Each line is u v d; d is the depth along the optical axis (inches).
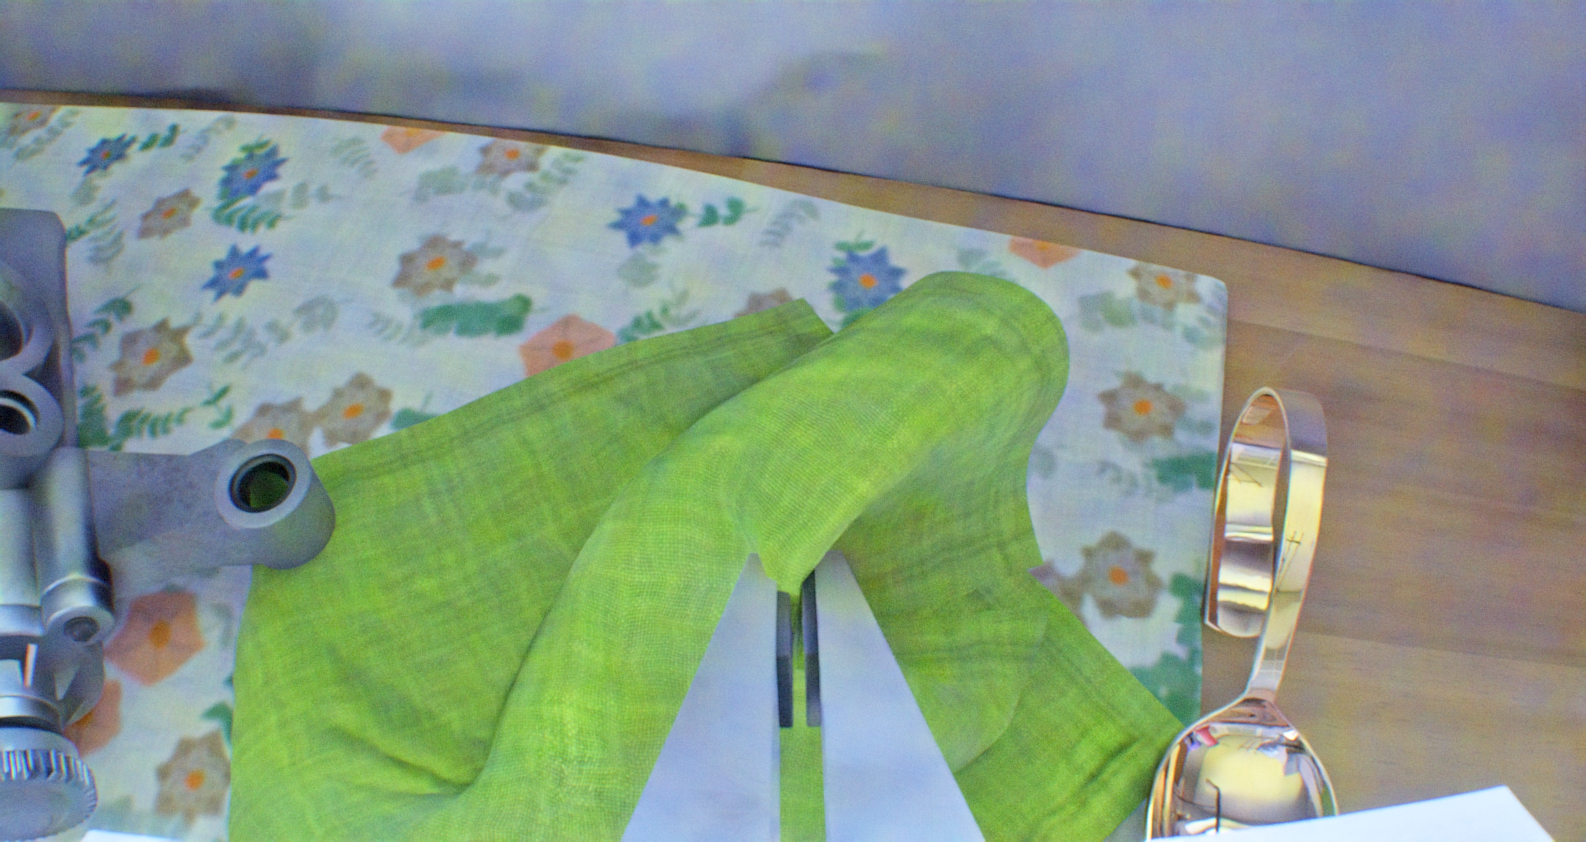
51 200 11.91
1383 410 10.41
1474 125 9.92
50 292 9.12
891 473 6.94
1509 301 11.33
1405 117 10.08
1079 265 11.37
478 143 12.33
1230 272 11.42
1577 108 9.40
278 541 7.97
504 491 9.65
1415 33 9.33
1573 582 9.26
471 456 9.85
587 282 11.12
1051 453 10.03
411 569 9.08
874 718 4.94
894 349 7.61
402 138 12.40
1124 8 9.93
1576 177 10.01
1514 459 10.08
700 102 11.86
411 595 8.92
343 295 11.00
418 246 11.40
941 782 4.39
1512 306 11.28
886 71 11.08
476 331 10.74
